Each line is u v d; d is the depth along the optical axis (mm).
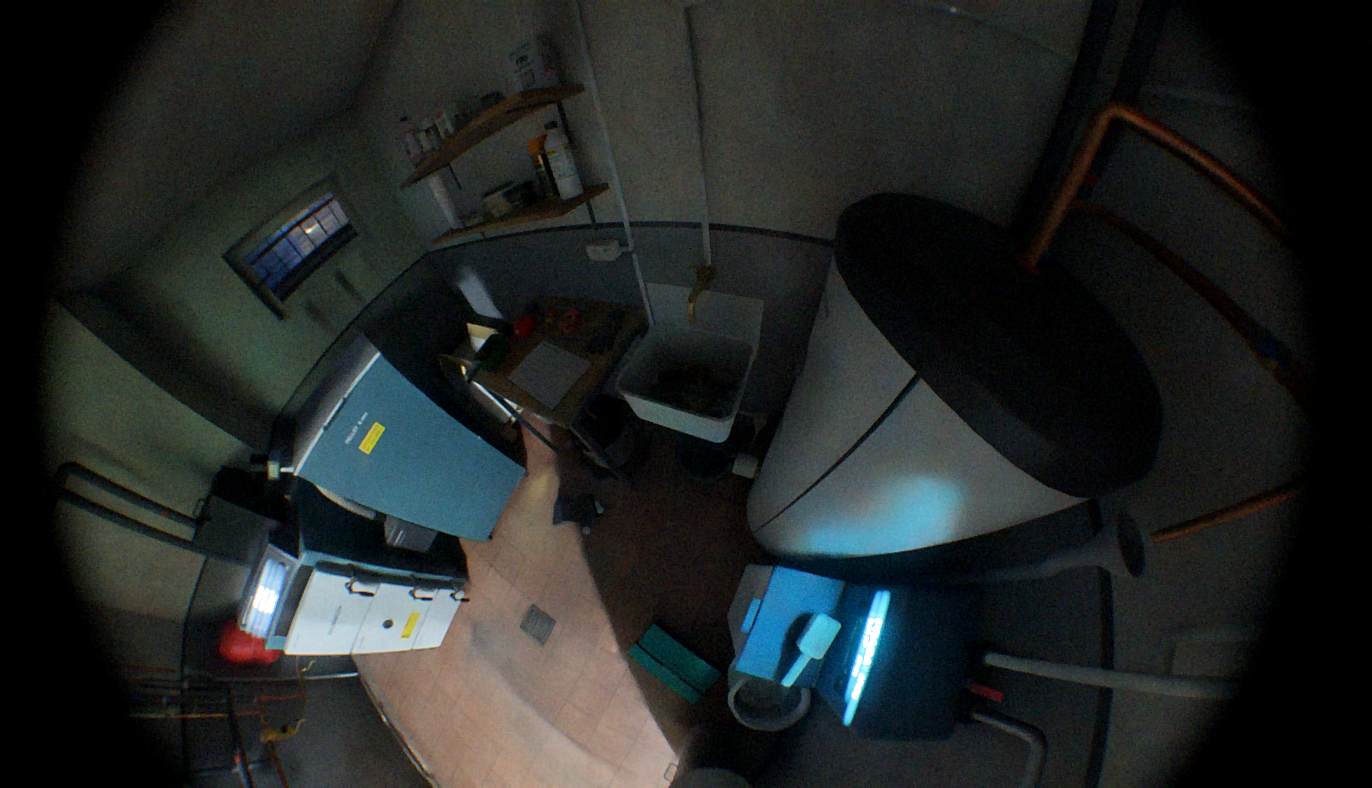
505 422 1662
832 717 426
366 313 1064
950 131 241
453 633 918
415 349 1477
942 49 136
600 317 1045
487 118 367
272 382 538
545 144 485
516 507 1444
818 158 428
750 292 803
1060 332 103
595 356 914
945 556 436
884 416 240
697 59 334
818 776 259
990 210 295
